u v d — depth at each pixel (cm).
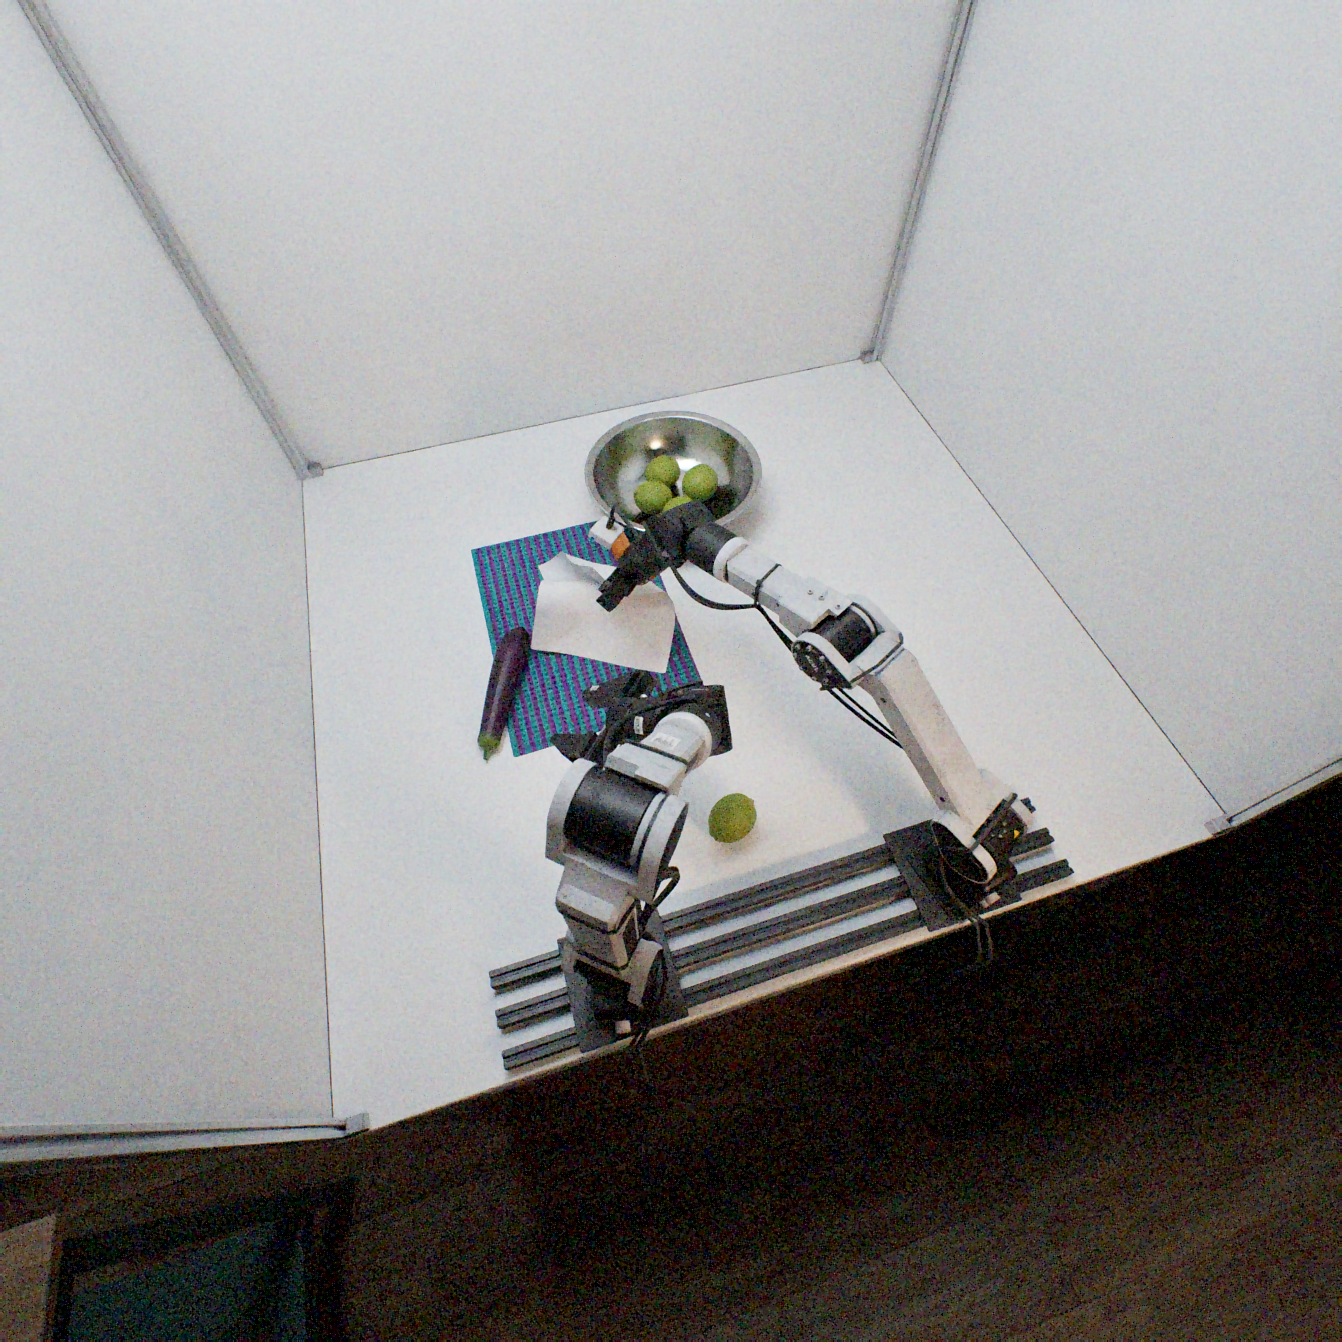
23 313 63.2
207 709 76.8
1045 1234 142.6
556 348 130.7
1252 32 71.9
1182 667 99.5
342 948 89.9
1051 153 98.5
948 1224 143.6
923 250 130.3
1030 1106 154.2
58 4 79.0
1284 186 72.7
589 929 56.6
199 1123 54.7
